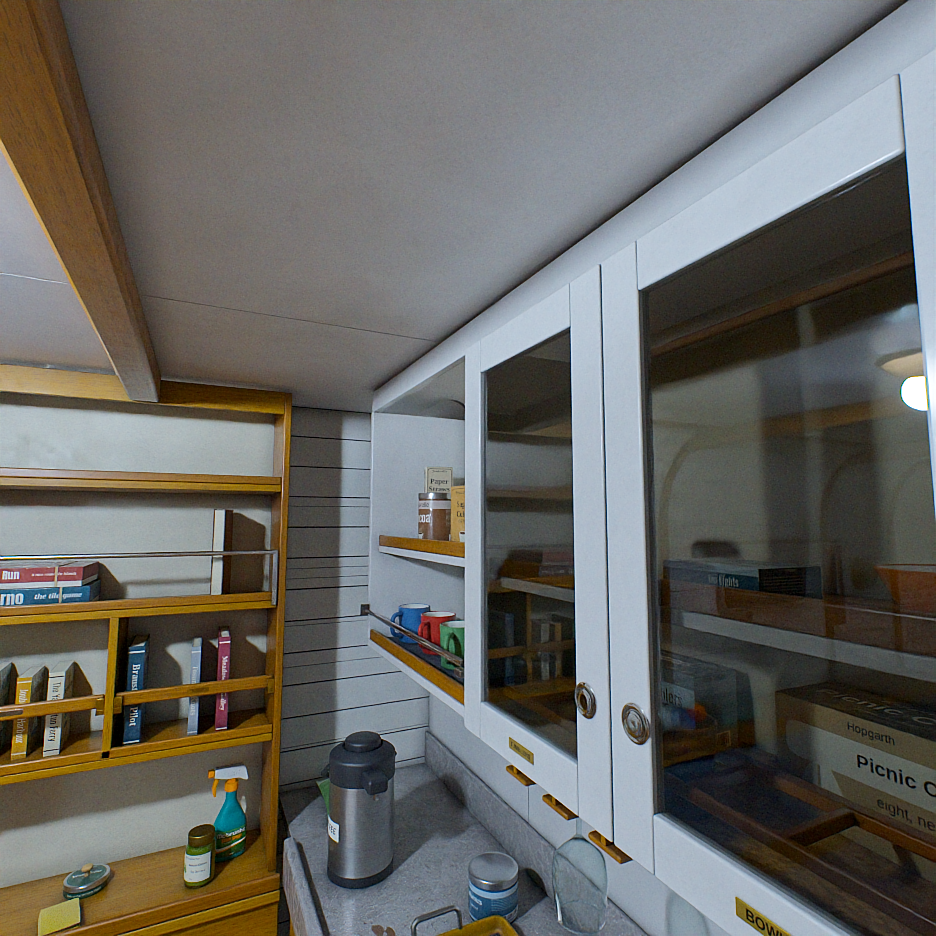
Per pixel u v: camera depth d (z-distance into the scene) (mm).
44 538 1382
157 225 654
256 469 1620
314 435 1716
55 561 1388
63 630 1383
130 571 1458
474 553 855
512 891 1074
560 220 641
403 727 1763
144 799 1428
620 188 579
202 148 518
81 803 1369
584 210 621
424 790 1595
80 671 1391
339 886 1174
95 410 1454
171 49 409
